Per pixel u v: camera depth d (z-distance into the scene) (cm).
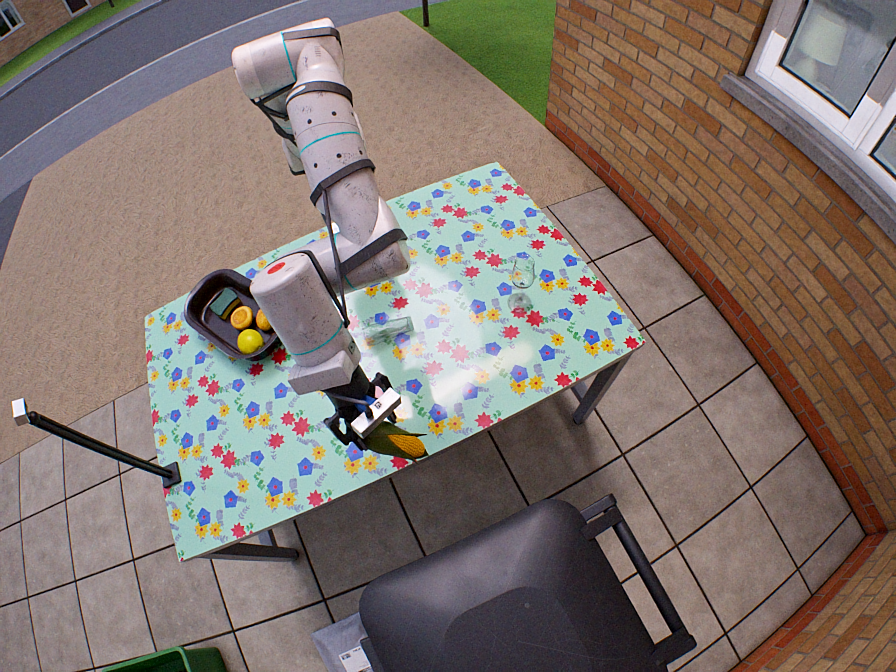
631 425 171.8
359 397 68.4
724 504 151.5
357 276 63.7
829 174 106.6
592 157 241.1
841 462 143.2
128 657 127.2
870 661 69.2
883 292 104.7
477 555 69.4
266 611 141.6
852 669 72.1
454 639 61.4
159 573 147.5
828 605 111.3
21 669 115.2
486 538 71.8
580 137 242.5
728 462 159.8
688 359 184.3
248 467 99.2
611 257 214.4
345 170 59.2
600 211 230.5
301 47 56.8
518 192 139.1
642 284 205.4
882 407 116.7
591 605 63.2
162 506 162.5
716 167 158.3
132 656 127.7
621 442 168.7
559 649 59.3
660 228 214.1
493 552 69.4
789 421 165.1
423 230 132.8
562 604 63.1
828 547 135.0
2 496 161.5
